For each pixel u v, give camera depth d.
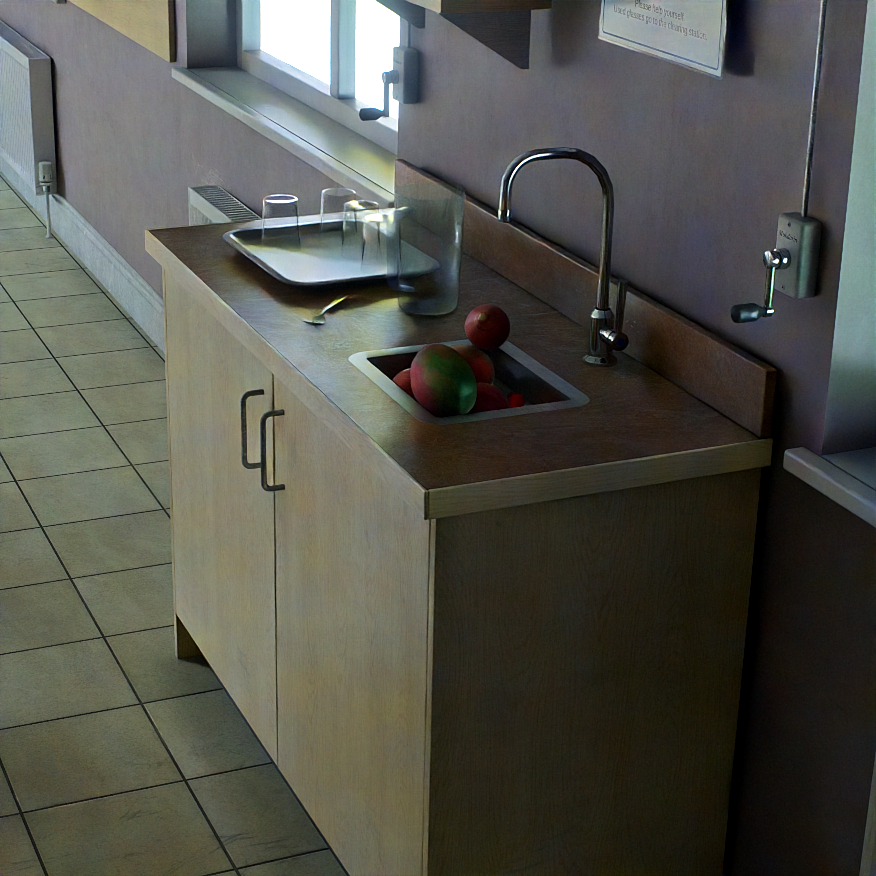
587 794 2.660
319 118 4.452
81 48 6.155
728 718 2.720
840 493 2.395
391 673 2.619
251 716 3.326
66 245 6.655
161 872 3.092
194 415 3.419
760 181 2.535
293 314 3.014
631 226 2.883
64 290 6.145
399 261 3.304
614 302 2.878
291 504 2.946
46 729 3.514
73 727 3.524
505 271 3.229
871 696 2.449
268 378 2.972
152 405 5.155
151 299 5.646
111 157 5.957
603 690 2.604
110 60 5.809
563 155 2.672
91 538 4.325
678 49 2.629
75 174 6.478
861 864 2.352
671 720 2.676
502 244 3.226
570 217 3.068
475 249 3.334
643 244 2.856
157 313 5.596
